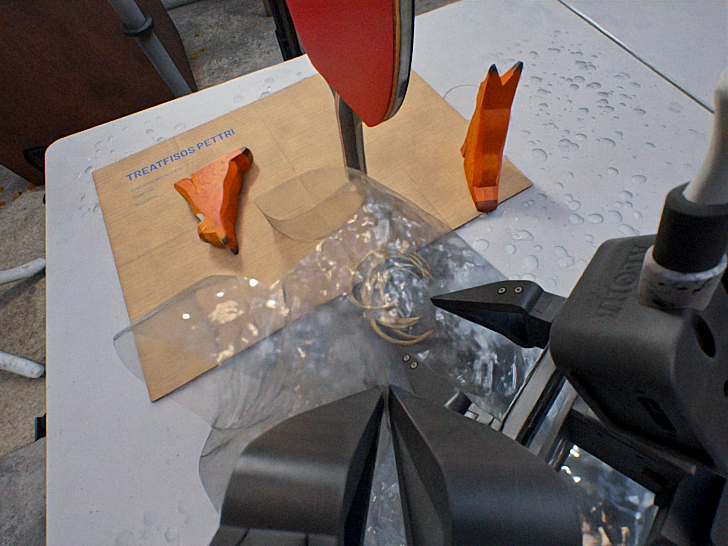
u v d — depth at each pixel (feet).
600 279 0.257
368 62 0.567
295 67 1.368
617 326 0.217
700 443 0.205
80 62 3.403
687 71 1.203
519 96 1.208
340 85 0.732
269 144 1.168
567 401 0.404
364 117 0.709
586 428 0.399
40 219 4.212
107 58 3.470
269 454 0.168
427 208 1.007
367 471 0.286
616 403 0.254
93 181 1.170
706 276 0.175
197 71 5.310
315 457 0.168
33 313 3.645
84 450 0.795
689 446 0.230
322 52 0.721
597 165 1.052
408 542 0.250
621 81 1.205
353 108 0.737
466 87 1.247
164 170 1.149
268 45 5.482
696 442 0.220
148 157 1.181
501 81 0.821
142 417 0.818
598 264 0.270
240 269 0.960
